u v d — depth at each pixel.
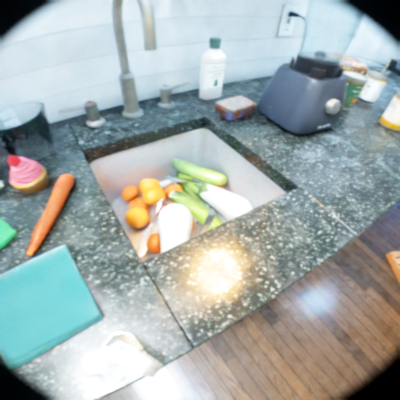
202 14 0.548
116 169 0.590
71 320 0.264
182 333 0.269
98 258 0.330
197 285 0.310
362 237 1.421
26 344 0.239
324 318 1.086
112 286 0.304
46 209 0.359
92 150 0.509
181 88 0.697
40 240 0.331
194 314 0.284
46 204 0.392
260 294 0.304
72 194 0.409
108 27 0.469
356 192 0.442
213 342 1.008
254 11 0.606
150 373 0.213
